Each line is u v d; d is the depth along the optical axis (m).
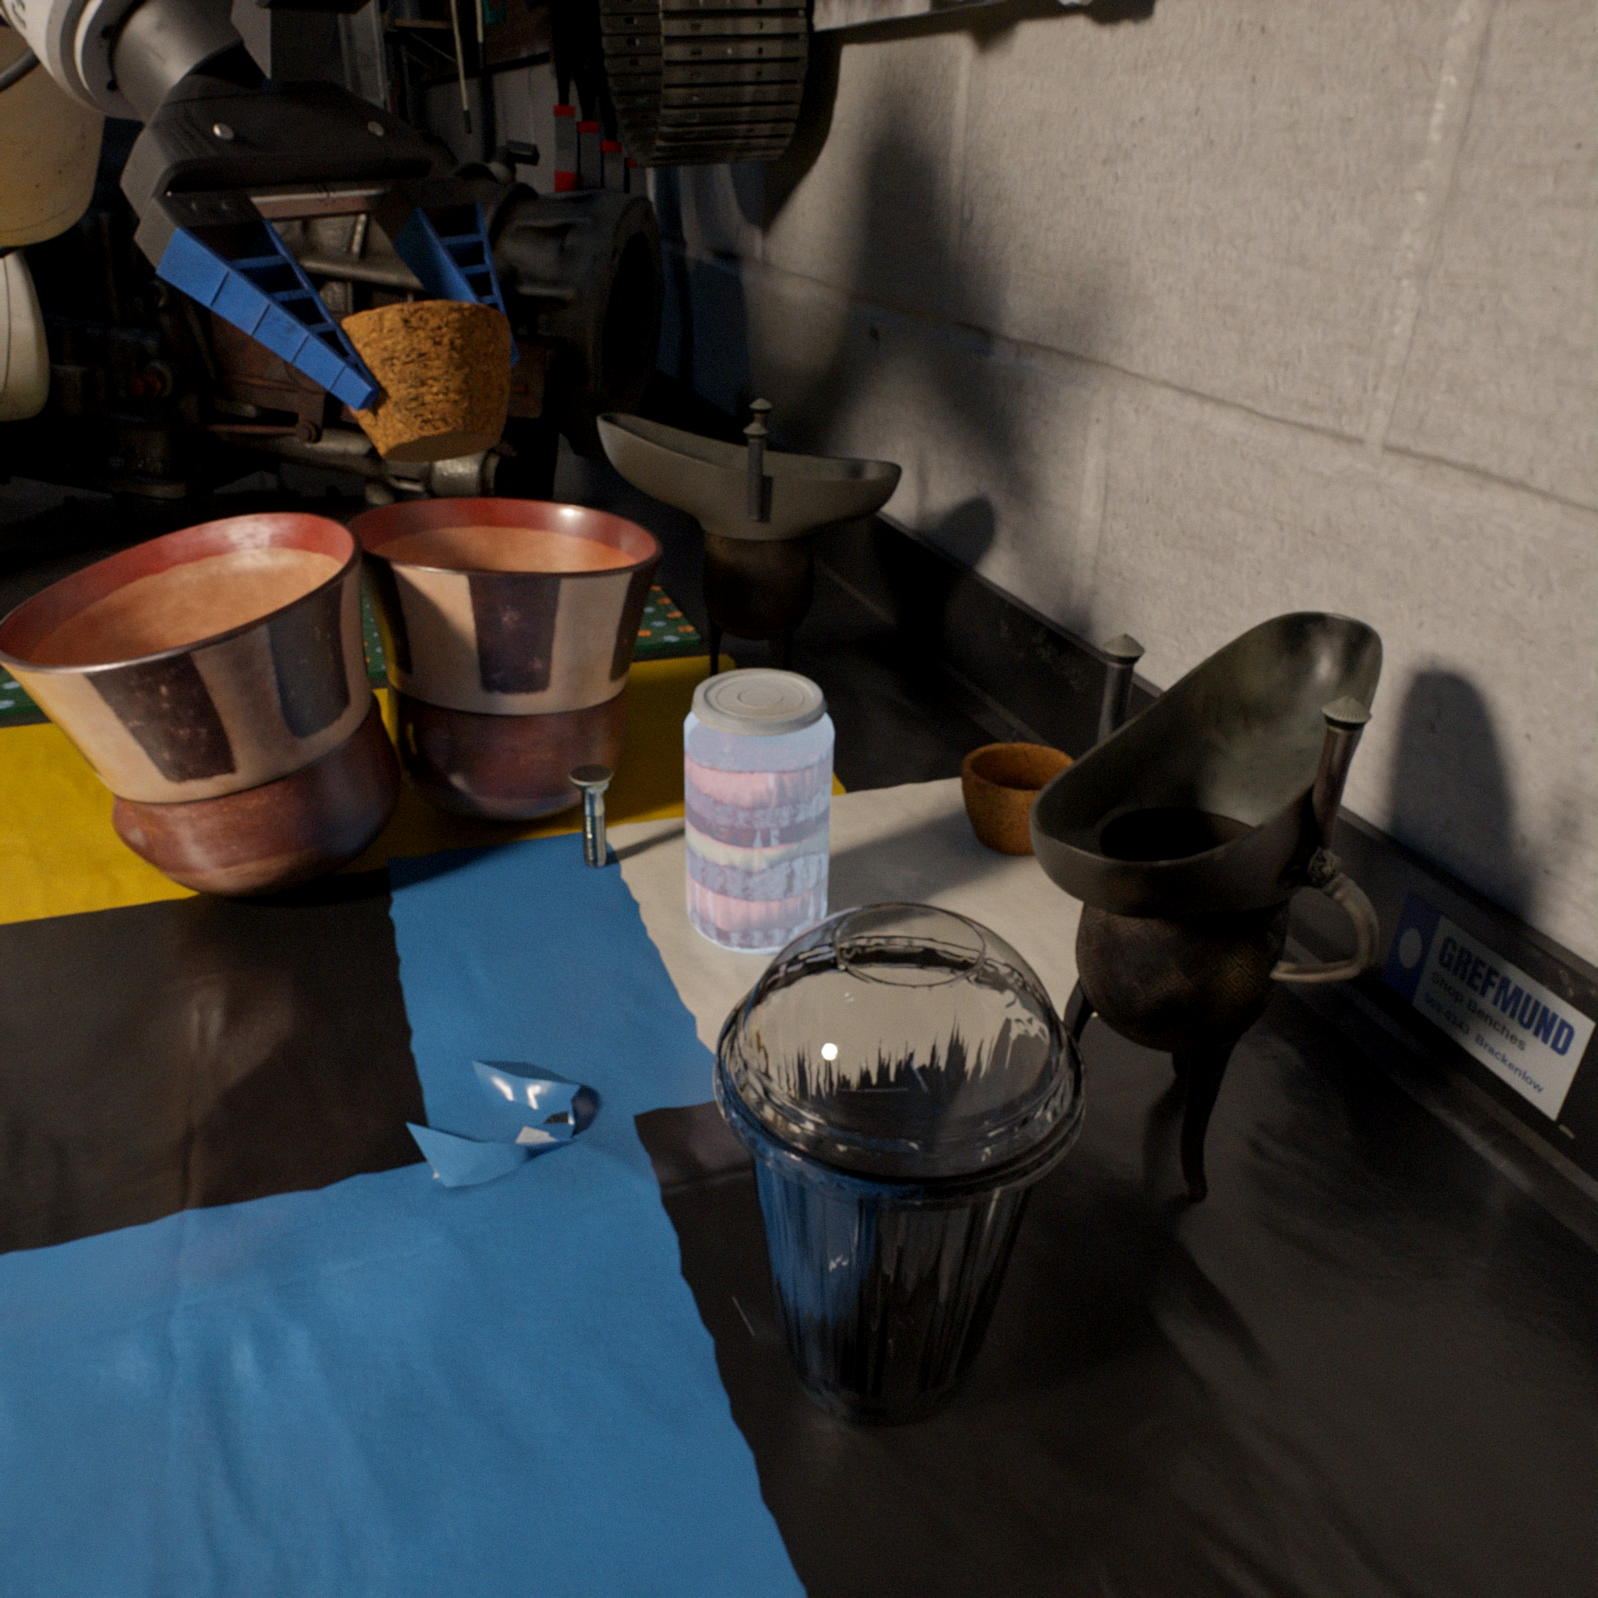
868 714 0.842
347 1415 0.375
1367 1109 0.508
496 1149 0.463
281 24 0.421
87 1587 0.329
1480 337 0.484
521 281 1.081
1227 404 0.626
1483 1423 0.384
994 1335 0.407
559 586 0.596
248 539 0.634
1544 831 0.486
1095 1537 0.349
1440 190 0.497
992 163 0.796
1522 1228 0.454
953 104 0.833
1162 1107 0.505
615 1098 0.499
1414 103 0.499
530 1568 0.337
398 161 0.477
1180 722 0.468
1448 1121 0.504
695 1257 0.428
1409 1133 0.496
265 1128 0.481
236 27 0.427
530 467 1.227
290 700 0.550
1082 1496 0.359
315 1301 0.405
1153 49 0.640
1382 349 0.531
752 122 0.984
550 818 0.703
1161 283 0.658
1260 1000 0.433
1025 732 0.822
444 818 0.700
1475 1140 0.495
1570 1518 0.358
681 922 0.614
